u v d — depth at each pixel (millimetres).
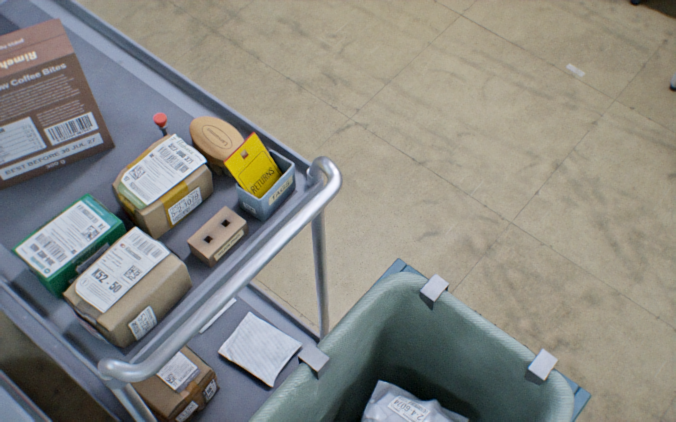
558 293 2025
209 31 2544
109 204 1161
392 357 1414
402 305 1221
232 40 2522
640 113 2354
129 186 1090
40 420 1275
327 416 1315
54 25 1063
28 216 1149
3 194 1171
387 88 2409
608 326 1974
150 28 2551
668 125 2329
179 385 1598
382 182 2216
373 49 2499
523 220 2147
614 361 1923
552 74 2440
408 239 2114
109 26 1334
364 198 2187
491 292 2027
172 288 1031
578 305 2006
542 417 1122
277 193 1127
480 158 2262
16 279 1093
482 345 1161
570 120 2339
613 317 1988
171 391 1595
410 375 1476
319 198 1061
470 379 1284
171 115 1254
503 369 1177
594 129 2321
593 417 1847
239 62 2469
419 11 2594
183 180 1101
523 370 1132
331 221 2145
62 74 1056
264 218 1137
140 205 1071
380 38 2526
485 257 2083
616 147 2284
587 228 2133
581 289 2031
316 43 2514
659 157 2264
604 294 2023
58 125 1126
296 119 2342
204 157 1177
